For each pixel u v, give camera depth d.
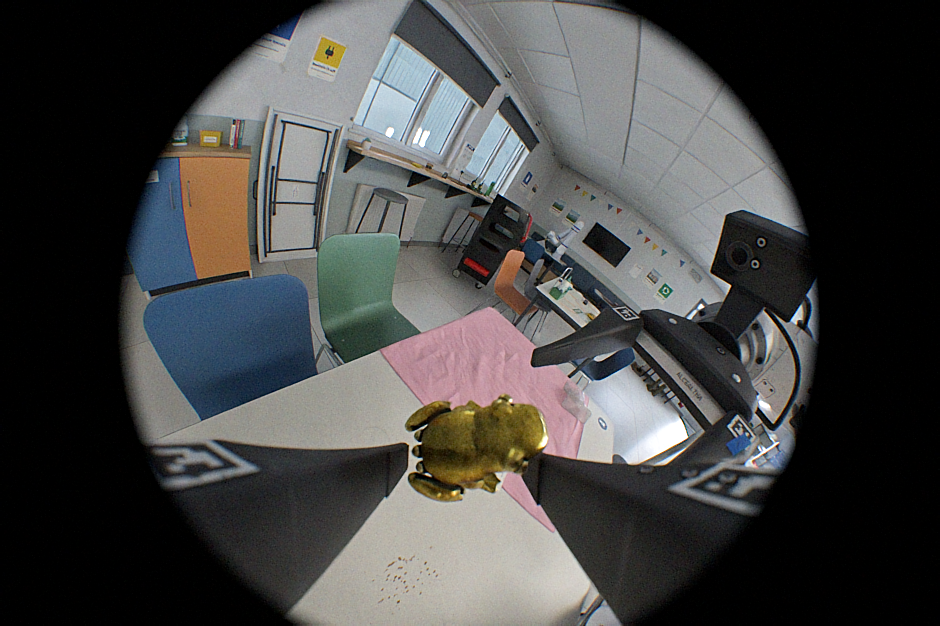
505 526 0.290
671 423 2.941
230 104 0.461
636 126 1.285
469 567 0.213
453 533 0.252
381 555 0.186
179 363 0.221
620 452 1.666
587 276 4.349
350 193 1.637
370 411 0.356
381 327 0.914
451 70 1.210
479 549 0.243
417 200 2.190
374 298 0.931
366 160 1.502
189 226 0.562
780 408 0.066
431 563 0.202
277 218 1.186
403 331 0.963
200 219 0.601
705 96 0.467
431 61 1.051
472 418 0.075
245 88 0.458
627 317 0.123
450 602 0.159
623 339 0.125
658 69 0.551
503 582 0.203
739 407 0.056
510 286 2.122
